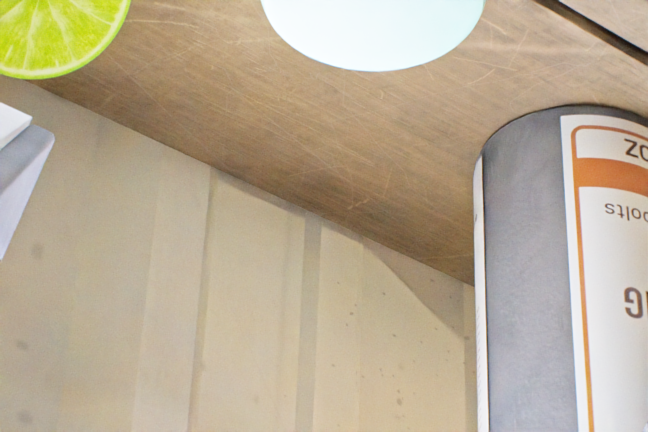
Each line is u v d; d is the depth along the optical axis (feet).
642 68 1.680
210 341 1.844
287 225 1.999
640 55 1.676
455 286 2.135
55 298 1.741
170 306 1.748
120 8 1.525
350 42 0.690
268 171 1.842
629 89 1.705
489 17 1.625
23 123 0.359
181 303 1.759
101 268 1.773
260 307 1.912
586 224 1.631
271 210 1.994
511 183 1.701
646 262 1.617
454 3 0.669
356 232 1.935
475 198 1.768
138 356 1.693
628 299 1.585
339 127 1.774
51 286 1.745
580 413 1.516
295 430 1.860
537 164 1.691
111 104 1.757
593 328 1.564
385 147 1.799
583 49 1.657
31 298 1.722
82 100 1.753
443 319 2.093
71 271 1.770
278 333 1.911
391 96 1.728
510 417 1.559
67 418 1.676
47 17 1.496
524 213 1.668
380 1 0.669
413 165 1.823
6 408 1.644
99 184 1.841
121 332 1.714
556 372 1.550
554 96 1.718
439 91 1.719
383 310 2.034
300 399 1.882
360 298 2.014
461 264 1.978
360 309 2.007
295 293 1.956
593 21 1.651
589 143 1.686
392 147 1.799
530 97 1.721
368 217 1.907
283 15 0.678
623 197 1.653
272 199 2.003
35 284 1.733
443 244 1.945
